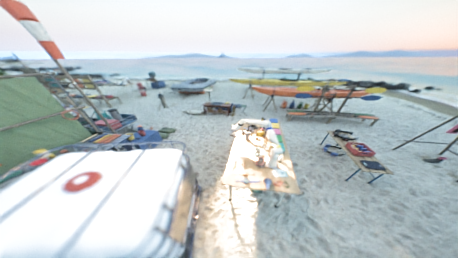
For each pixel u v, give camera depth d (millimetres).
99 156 1224
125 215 763
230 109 4702
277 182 1383
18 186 944
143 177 1006
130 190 908
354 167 2424
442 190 1999
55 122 1912
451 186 2060
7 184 1348
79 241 663
